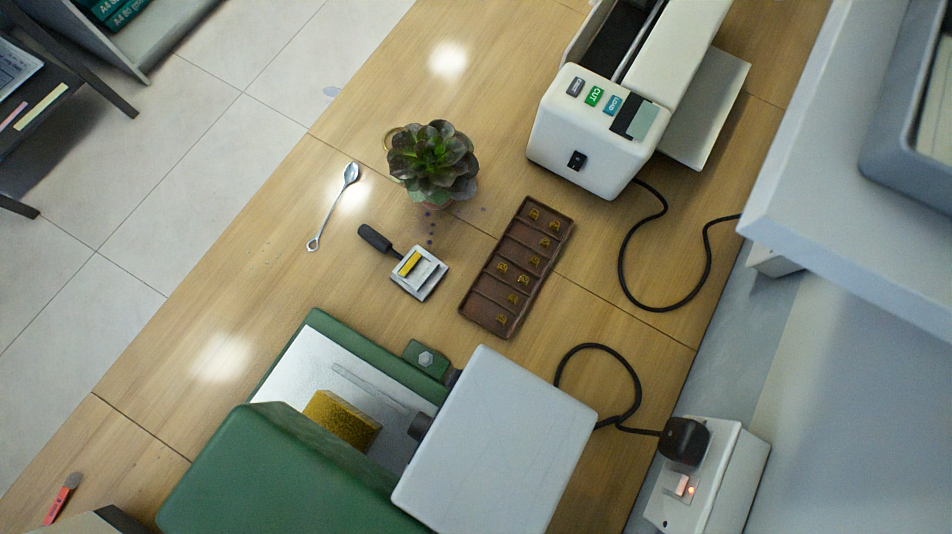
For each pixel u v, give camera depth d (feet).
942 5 0.575
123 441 1.595
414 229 1.887
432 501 0.786
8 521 1.507
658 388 1.725
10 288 4.532
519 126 2.064
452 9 2.261
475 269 1.843
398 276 1.758
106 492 1.544
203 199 4.910
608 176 1.753
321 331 1.664
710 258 1.874
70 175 4.937
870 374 0.973
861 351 1.029
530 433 0.827
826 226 0.544
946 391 0.804
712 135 1.938
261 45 5.574
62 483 1.547
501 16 2.259
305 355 1.616
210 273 1.795
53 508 1.508
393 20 5.775
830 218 0.547
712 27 1.717
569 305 1.812
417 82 2.117
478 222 1.908
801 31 2.306
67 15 4.490
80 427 1.604
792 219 0.545
